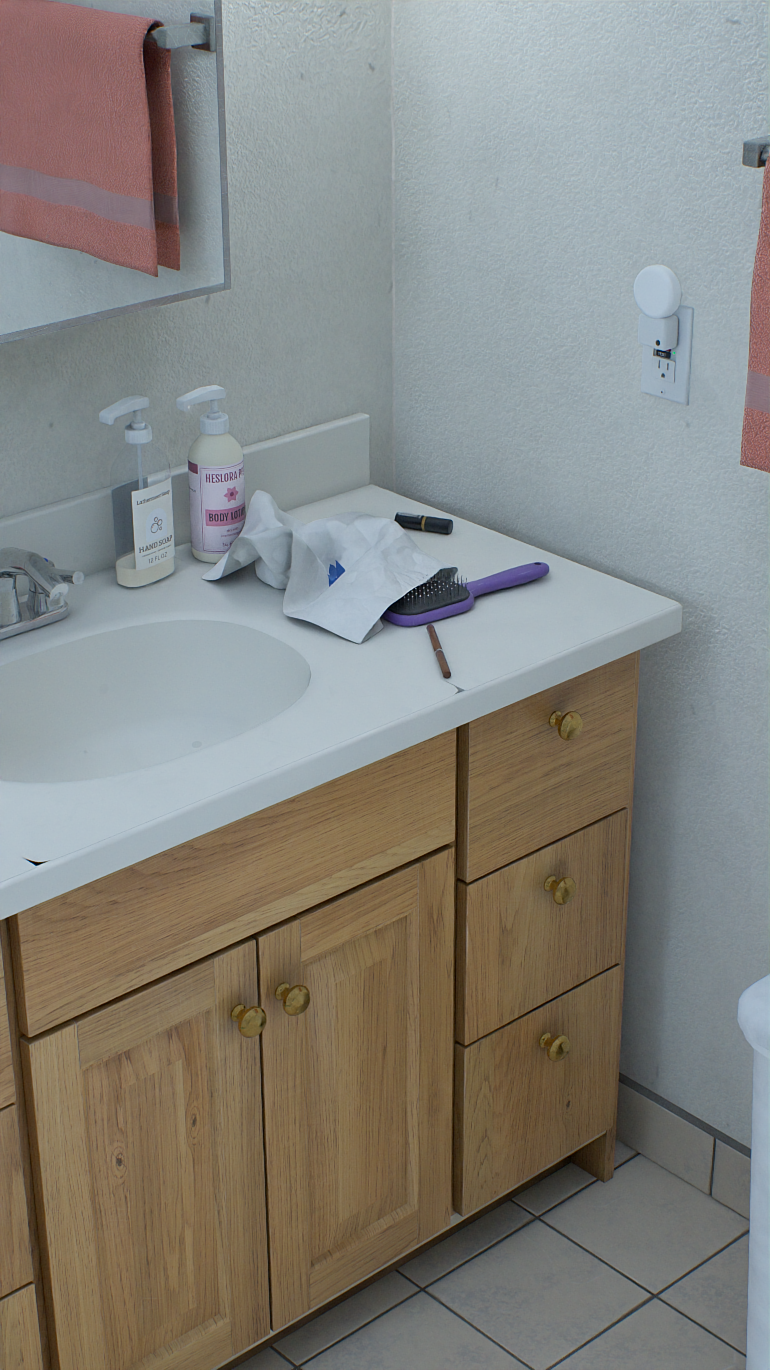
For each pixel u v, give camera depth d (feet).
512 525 9.125
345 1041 7.894
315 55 8.558
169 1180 7.497
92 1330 7.471
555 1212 9.323
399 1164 8.376
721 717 8.549
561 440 8.758
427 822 7.804
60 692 8.044
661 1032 9.370
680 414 8.240
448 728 7.558
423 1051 8.217
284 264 8.796
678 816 8.896
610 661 8.055
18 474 8.248
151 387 8.542
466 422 9.149
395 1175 8.373
